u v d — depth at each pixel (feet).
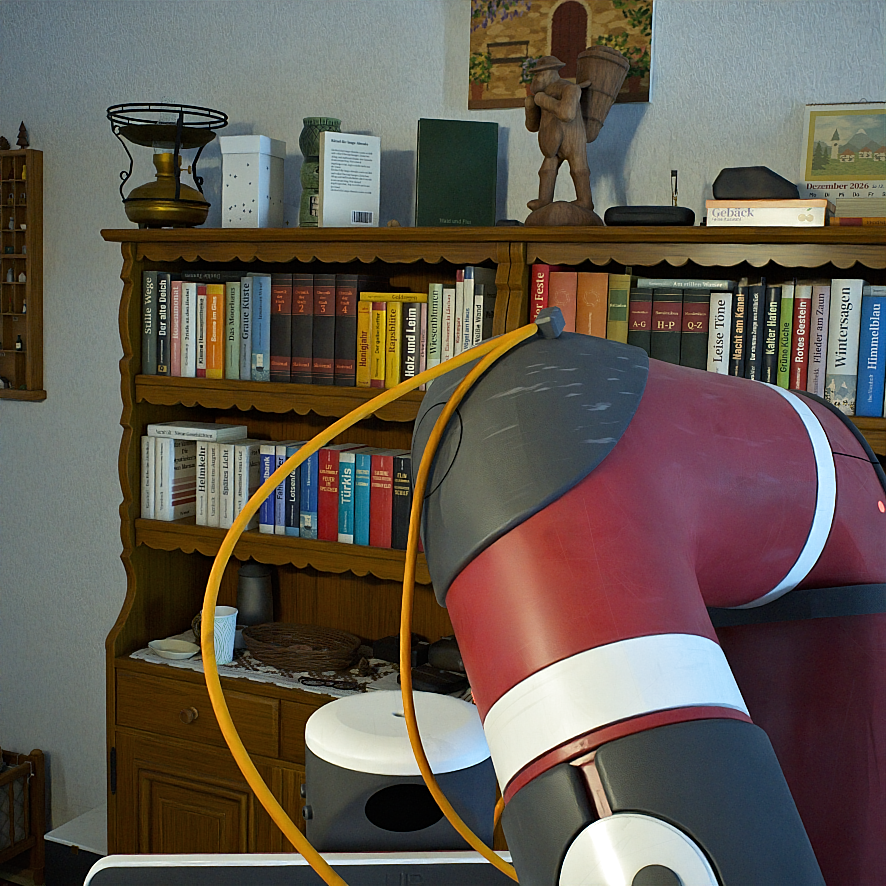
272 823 7.864
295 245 7.719
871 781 1.592
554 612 1.267
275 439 9.055
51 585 10.150
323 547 7.796
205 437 8.203
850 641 1.649
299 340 7.789
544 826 1.178
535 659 1.255
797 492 1.581
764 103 7.408
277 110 8.852
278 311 7.834
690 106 7.599
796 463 1.588
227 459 8.095
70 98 9.642
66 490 9.993
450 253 7.275
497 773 1.298
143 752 8.295
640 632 1.245
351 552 7.712
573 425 1.385
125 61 9.387
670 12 7.600
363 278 7.676
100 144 9.553
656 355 6.845
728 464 1.514
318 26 8.653
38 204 9.791
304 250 7.695
